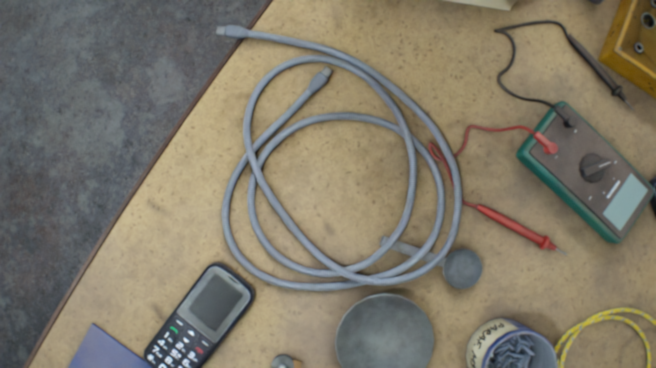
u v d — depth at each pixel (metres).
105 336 0.550
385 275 0.547
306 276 0.558
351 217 0.562
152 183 0.564
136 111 1.397
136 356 0.548
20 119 1.396
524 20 0.577
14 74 1.405
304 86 0.571
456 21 0.577
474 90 0.572
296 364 0.544
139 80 1.403
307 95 0.561
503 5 0.571
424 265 0.543
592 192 0.531
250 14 1.415
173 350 0.539
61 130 1.394
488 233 0.562
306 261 0.559
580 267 0.559
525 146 0.542
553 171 0.532
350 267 0.550
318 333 0.554
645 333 0.554
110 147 1.391
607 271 0.559
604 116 0.570
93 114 1.397
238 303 0.544
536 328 0.555
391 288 0.558
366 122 0.569
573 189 0.531
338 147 0.567
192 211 0.562
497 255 0.560
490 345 0.493
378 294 0.535
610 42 0.554
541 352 0.519
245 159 0.559
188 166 0.566
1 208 1.379
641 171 0.566
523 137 0.568
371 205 0.563
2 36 1.413
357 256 0.560
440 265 0.547
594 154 0.529
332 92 0.571
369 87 0.572
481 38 0.576
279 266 0.559
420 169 0.566
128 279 0.557
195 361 0.539
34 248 1.372
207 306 0.545
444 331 0.555
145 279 0.558
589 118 0.570
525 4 0.579
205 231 0.561
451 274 0.556
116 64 1.406
